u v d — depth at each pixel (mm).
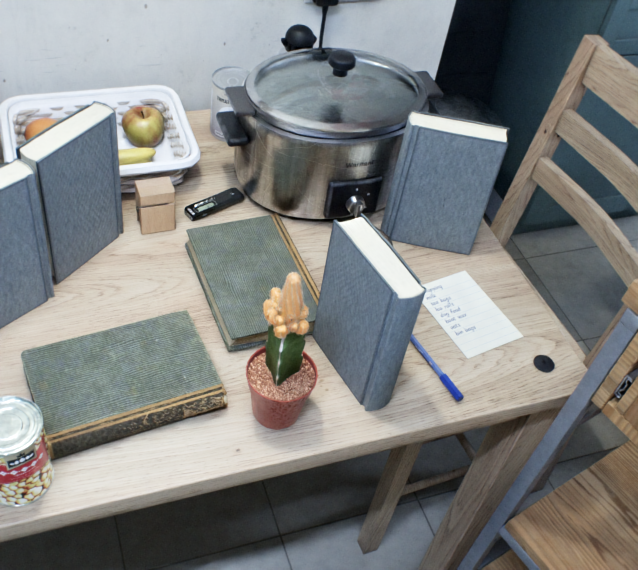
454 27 2138
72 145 1033
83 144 1051
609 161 1449
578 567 1220
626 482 1340
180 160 1267
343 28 1495
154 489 951
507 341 1179
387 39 1545
